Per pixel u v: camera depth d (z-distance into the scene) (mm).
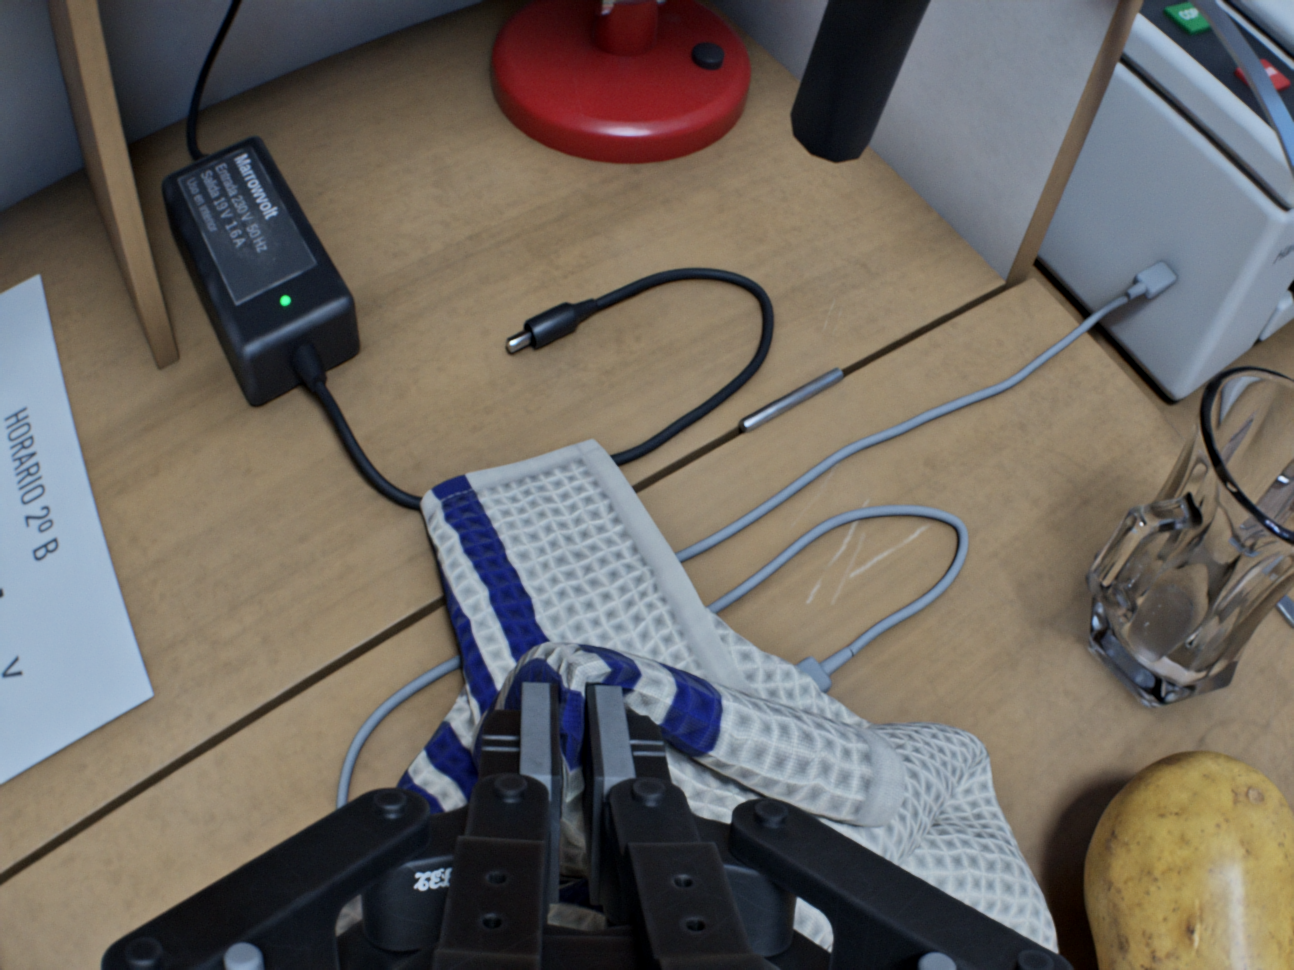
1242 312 500
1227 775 305
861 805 247
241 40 452
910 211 507
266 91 475
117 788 305
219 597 345
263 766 321
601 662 206
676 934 129
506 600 346
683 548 391
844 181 509
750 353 442
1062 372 473
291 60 482
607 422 412
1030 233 474
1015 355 472
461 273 436
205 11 426
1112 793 374
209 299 375
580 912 251
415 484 382
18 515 340
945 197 502
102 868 291
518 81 478
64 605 328
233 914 125
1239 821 292
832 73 52
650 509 396
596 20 487
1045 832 362
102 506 351
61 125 408
